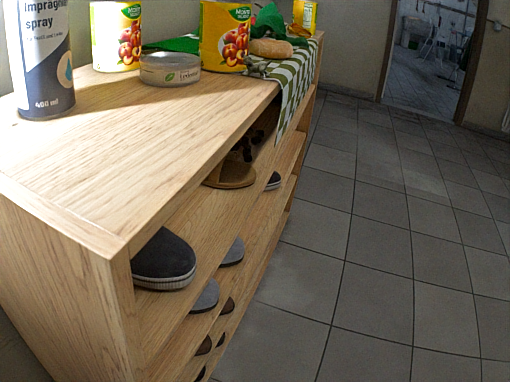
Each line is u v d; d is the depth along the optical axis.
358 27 2.633
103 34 0.428
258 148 0.662
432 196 1.454
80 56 0.511
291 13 2.927
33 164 0.235
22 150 0.253
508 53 1.826
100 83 0.410
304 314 0.930
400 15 6.929
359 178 1.649
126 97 0.363
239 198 0.514
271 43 0.538
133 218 0.186
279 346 0.832
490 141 2.094
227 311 0.706
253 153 0.643
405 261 1.077
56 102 0.303
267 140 0.694
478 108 2.203
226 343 0.815
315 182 1.627
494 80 2.009
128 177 0.223
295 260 1.156
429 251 1.101
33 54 0.273
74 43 0.491
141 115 0.318
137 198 0.203
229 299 0.722
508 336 0.604
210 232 0.445
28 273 0.246
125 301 0.182
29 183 0.212
